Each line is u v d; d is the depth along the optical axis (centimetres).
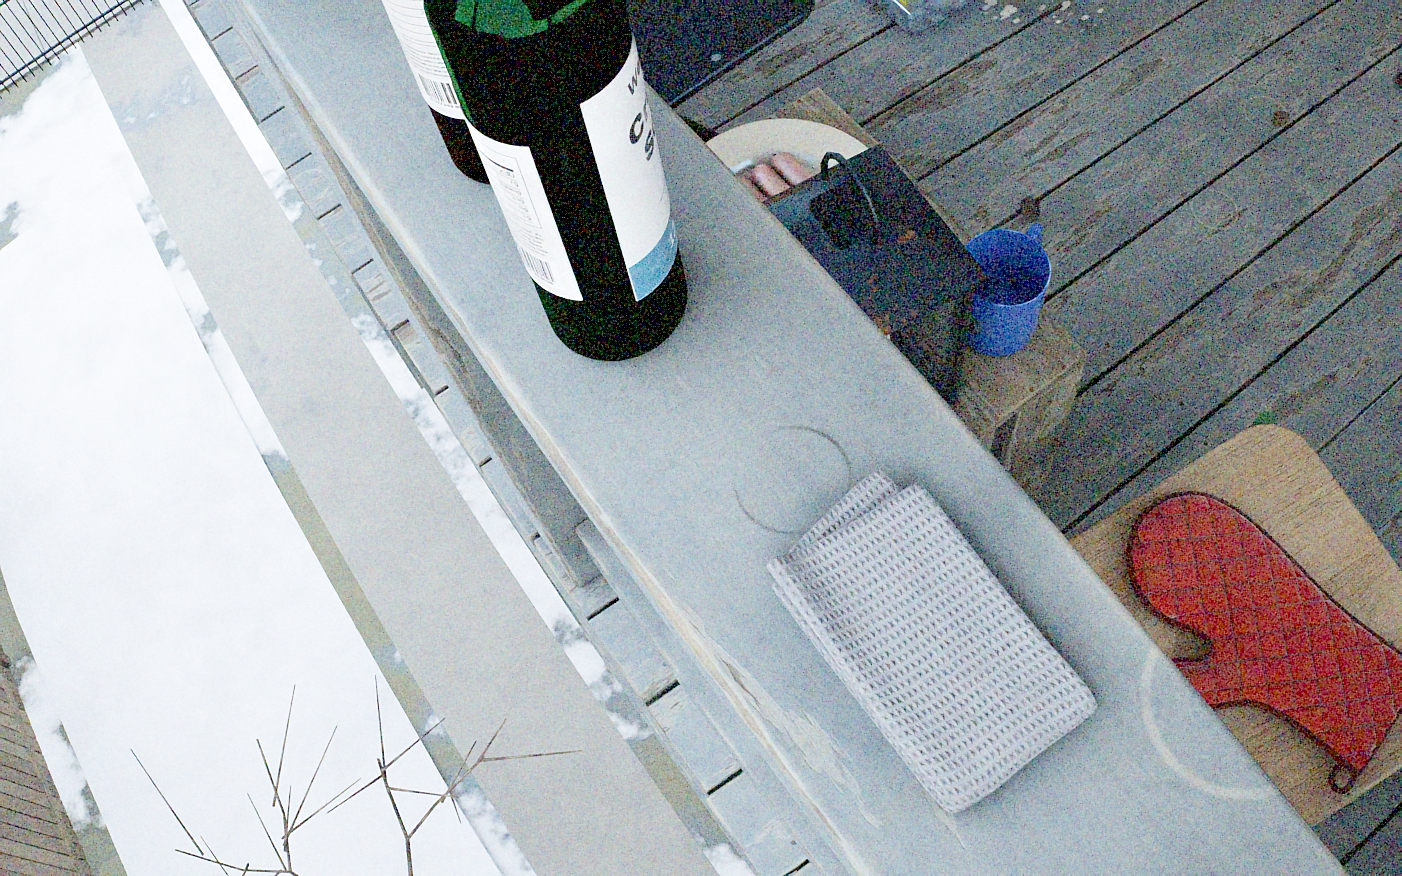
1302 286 168.4
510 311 52.5
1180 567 103.9
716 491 47.9
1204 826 40.2
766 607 45.6
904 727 41.3
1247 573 102.8
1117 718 42.2
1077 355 112.0
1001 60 192.0
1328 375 161.8
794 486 47.6
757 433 48.7
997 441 163.5
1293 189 175.6
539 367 51.1
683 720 152.2
